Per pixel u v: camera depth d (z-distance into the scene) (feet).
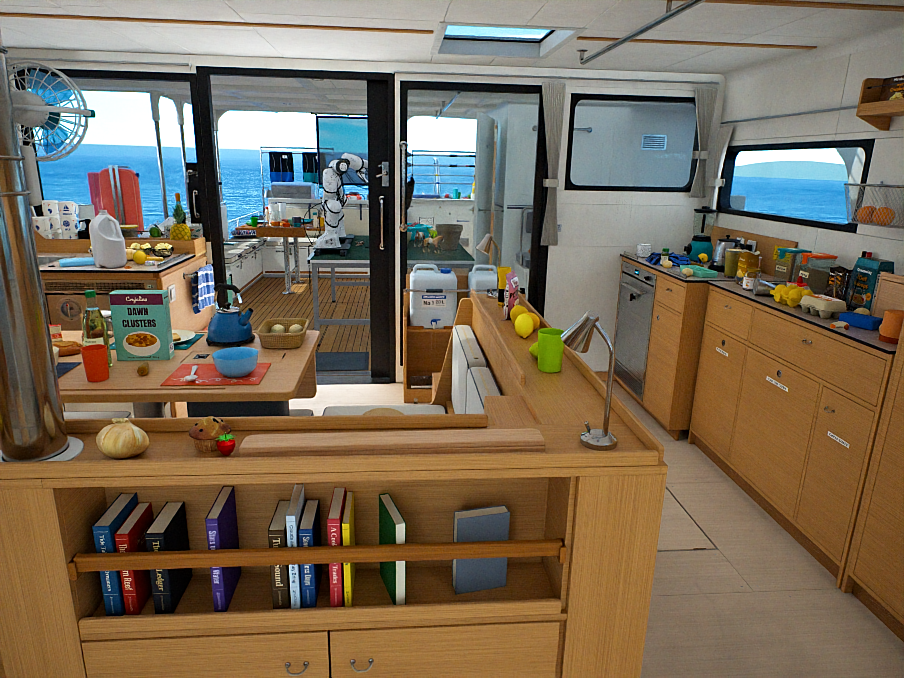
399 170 12.453
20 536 3.464
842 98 9.245
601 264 13.353
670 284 10.919
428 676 3.975
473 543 3.799
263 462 3.464
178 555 3.629
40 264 11.200
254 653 3.813
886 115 8.160
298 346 7.619
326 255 16.337
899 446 6.362
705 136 12.685
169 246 11.461
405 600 3.956
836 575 7.419
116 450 3.502
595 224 13.098
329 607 3.951
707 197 13.141
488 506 4.282
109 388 6.159
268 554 3.674
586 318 3.800
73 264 10.222
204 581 4.167
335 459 3.497
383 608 3.816
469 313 8.492
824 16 7.679
